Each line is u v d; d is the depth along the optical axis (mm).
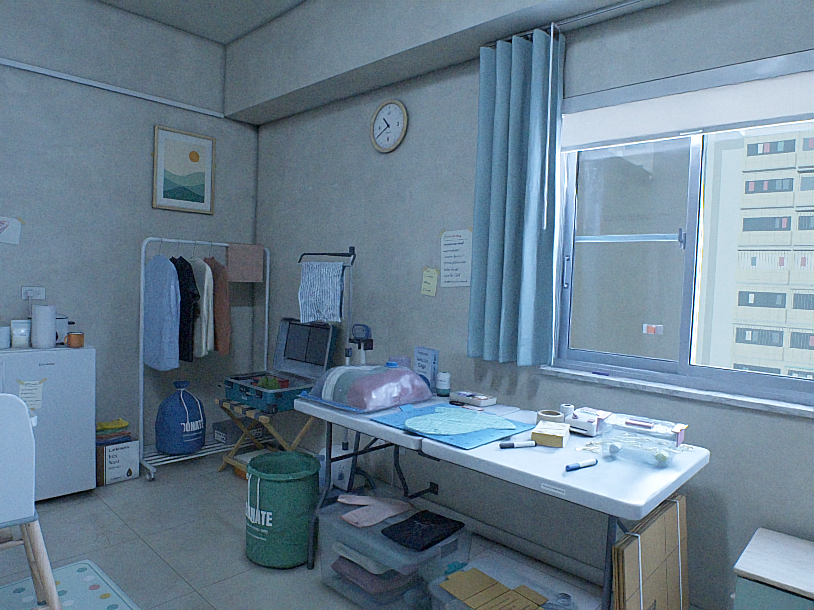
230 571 2312
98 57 3328
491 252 2473
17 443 1523
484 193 2548
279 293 3996
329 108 3576
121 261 3517
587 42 2339
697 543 2049
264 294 4137
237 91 3819
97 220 3394
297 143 3827
